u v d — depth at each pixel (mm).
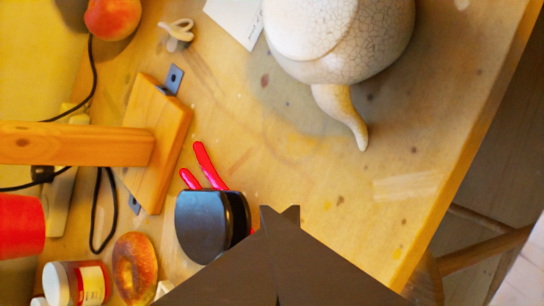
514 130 1087
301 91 502
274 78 528
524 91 1071
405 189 421
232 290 68
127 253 661
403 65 425
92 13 664
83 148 577
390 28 368
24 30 776
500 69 366
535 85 1052
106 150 599
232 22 574
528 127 1063
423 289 721
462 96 387
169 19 663
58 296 694
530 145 1059
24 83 821
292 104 510
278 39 411
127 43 738
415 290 731
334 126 474
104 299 747
